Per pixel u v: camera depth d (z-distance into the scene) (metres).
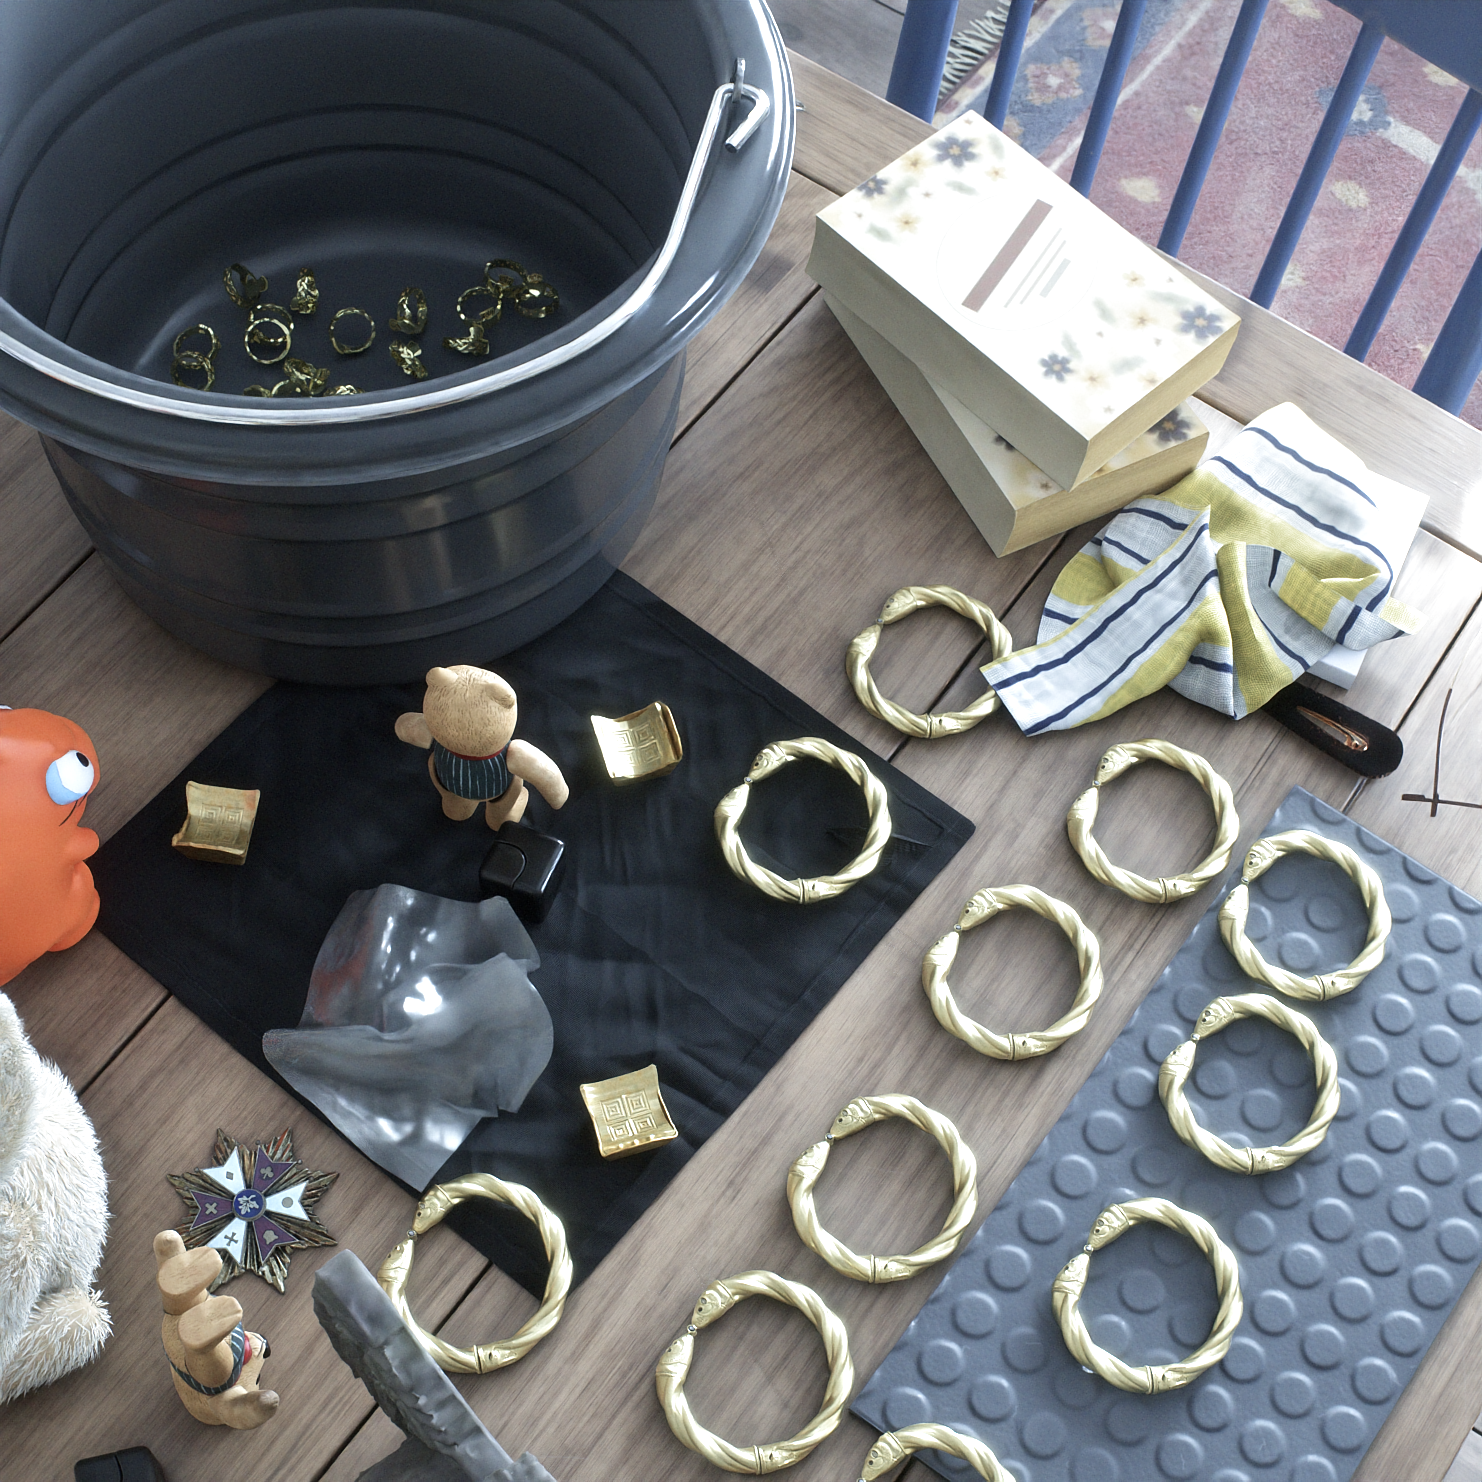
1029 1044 0.987
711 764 1.058
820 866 1.035
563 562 1.025
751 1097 0.982
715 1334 0.930
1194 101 2.321
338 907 1.014
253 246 1.179
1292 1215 0.961
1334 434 1.172
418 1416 0.757
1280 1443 0.913
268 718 1.059
